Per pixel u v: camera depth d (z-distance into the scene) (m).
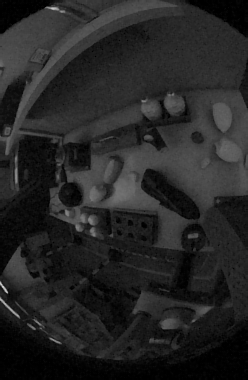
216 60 0.148
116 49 0.195
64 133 0.832
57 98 0.399
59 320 1.003
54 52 0.105
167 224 0.489
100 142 0.597
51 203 1.062
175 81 0.333
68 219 0.906
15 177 0.703
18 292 2.281
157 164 0.499
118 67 0.279
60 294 1.519
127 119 0.557
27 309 2.081
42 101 0.384
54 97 0.385
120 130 0.529
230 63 0.123
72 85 0.340
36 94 0.141
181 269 0.716
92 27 0.050
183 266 0.747
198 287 0.992
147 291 0.349
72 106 0.495
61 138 0.866
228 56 0.098
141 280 1.484
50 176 0.875
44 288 3.386
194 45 0.127
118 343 0.151
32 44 0.082
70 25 0.071
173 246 0.475
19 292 2.317
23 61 0.128
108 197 0.654
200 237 0.353
